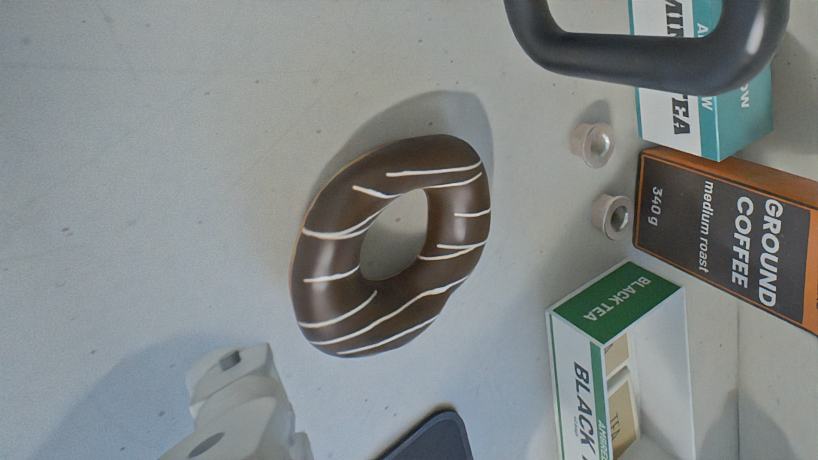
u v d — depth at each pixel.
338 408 0.351
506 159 0.412
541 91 0.427
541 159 0.432
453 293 0.394
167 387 0.296
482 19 0.391
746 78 0.236
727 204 0.434
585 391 0.426
